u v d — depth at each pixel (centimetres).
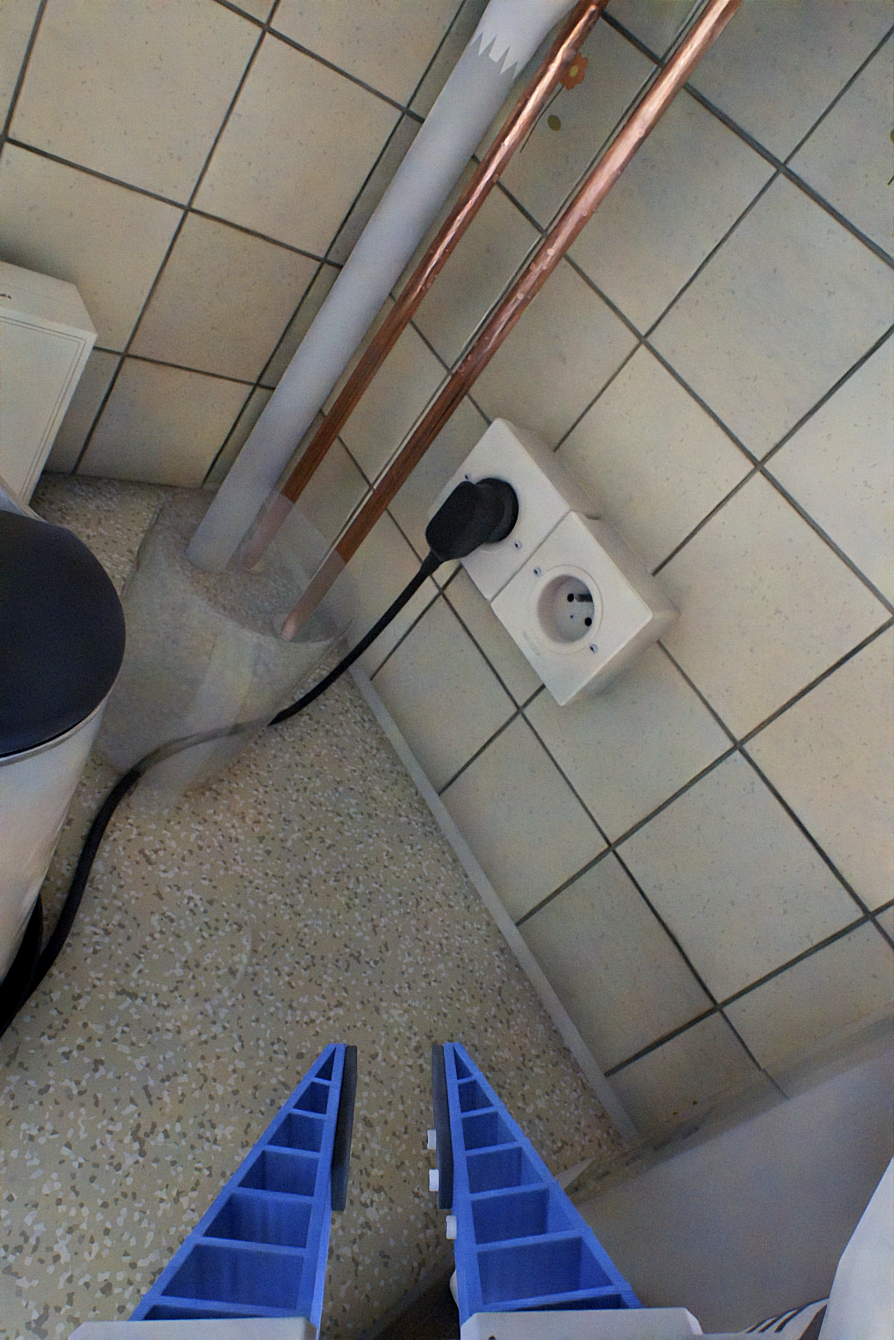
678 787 52.3
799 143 46.0
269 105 52.0
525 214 57.8
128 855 48.4
